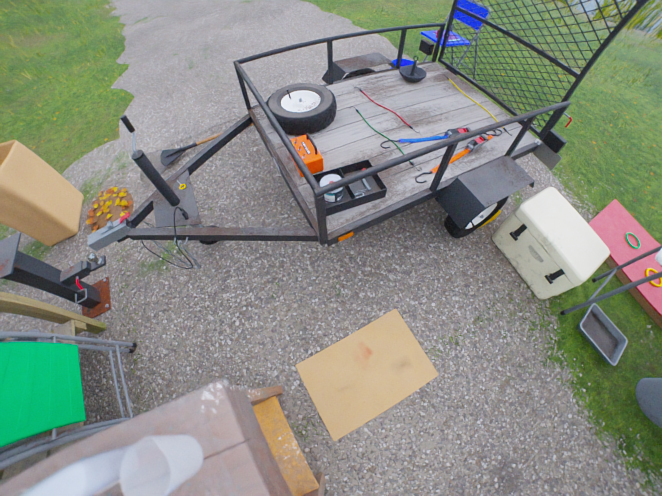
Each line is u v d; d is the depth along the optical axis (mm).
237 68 1197
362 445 1063
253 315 1345
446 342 1282
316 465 1017
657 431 1012
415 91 1605
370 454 1044
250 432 509
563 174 1873
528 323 1316
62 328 1017
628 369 1156
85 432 739
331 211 1106
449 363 1232
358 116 1458
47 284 1002
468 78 1673
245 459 408
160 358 1221
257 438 524
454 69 1738
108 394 1108
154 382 1161
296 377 1205
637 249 1463
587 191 1797
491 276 1452
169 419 432
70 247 1529
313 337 1296
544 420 1073
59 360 772
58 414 680
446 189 1221
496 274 1458
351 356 1250
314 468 1013
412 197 1177
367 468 1014
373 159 1288
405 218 1637
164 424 426
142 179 1816
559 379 1164
